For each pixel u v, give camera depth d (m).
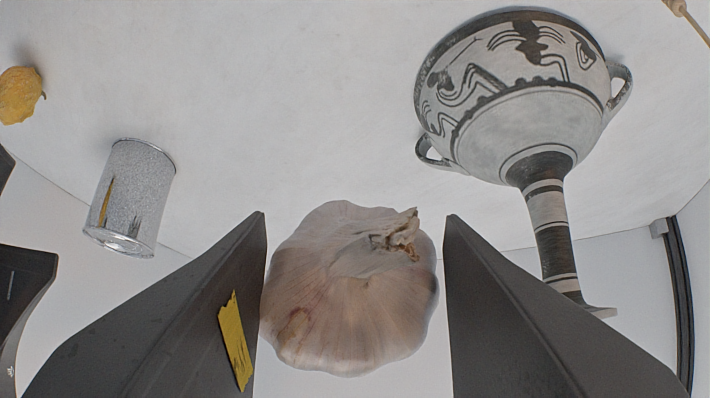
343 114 0.290
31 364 0.266
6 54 0.137
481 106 0.199
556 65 0.165
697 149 0.262
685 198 0.399
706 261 0.337
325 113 0.289
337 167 0.372
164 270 0.675
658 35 0.148
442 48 0.208
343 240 0.075
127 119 0.279
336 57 0.229
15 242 0.302
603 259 0.551
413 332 0.080
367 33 0.208
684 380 0.305
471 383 0.064
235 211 0.489
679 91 0.191
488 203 0.445
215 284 0.058
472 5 0.178
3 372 0.058
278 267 0.087
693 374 0.295
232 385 0.061
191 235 0.606
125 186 0.287
